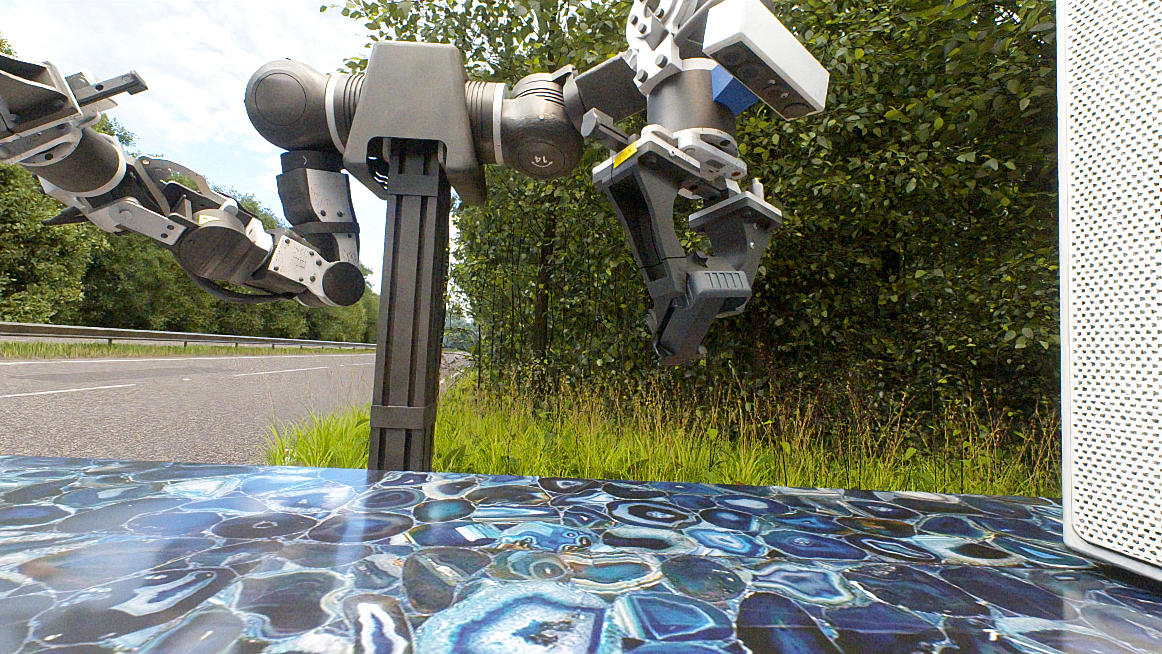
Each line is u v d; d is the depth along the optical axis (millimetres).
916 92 3593
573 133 593
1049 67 2726
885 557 213
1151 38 193
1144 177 193
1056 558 221
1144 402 189
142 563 174
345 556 188
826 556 211
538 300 5269
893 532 246
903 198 3221
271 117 579
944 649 144
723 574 188
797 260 3831
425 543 204
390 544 201
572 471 2981
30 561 172
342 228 636
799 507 282
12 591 152
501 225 6088
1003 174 3280
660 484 319
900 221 3472
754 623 154
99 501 236
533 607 157
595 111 257
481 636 140
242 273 546
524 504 263
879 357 4152
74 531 199
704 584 179
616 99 556
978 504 307
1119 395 195
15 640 128
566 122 585
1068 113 218
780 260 3628
